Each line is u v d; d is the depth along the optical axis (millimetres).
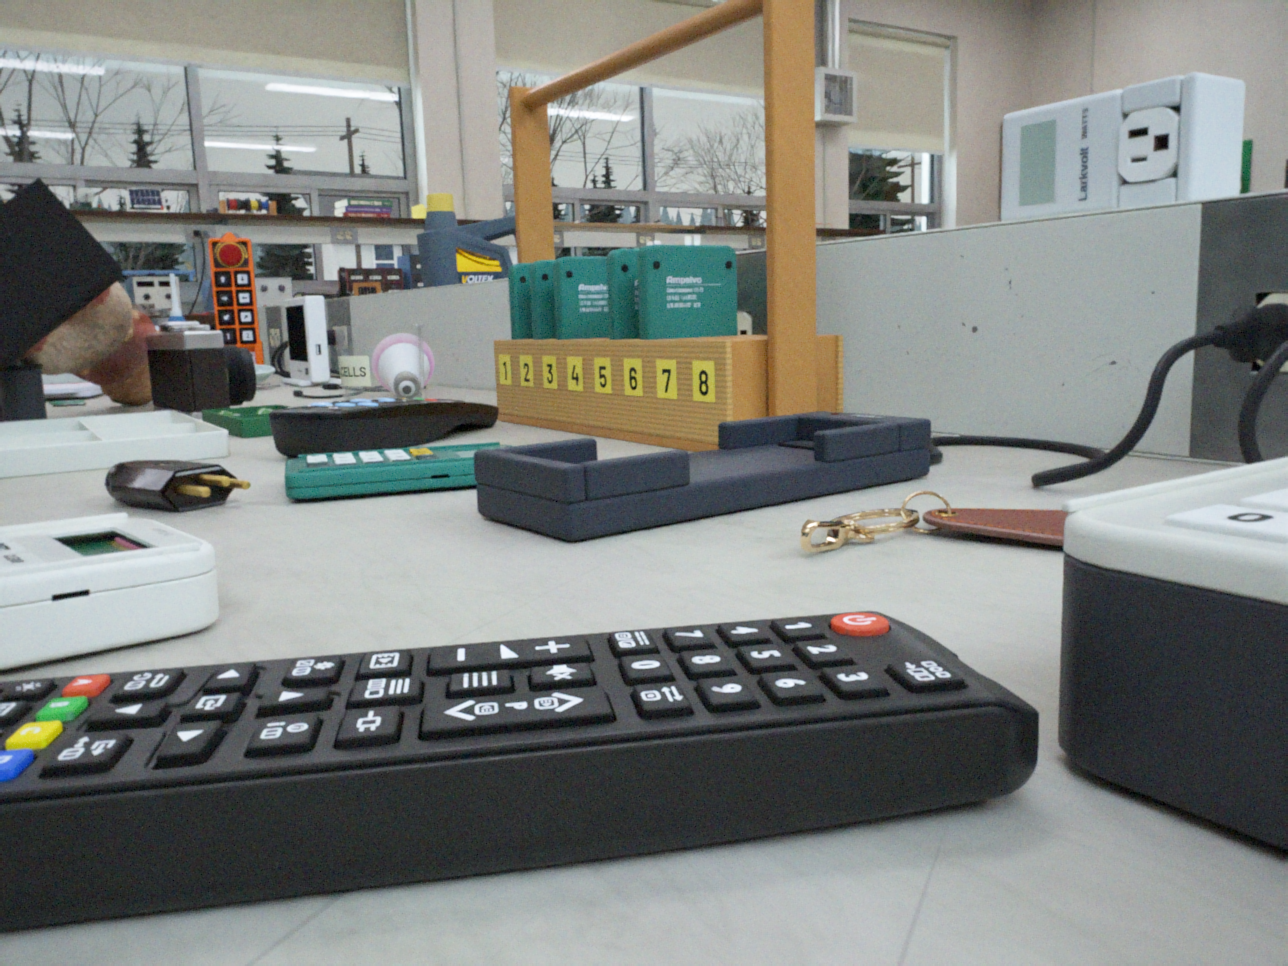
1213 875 135
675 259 617
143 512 438
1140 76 6597
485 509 391
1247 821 140
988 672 213
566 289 700
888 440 437
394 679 160
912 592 275
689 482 373
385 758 134
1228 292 457
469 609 273
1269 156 6003
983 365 573
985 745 146
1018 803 157
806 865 141
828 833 150
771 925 128
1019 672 213
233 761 134
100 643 241
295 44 4686
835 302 666
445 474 465
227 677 163
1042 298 537
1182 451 483
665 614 262
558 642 175
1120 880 135
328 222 4562
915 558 312
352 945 126
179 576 251
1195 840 144
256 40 4595
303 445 587
